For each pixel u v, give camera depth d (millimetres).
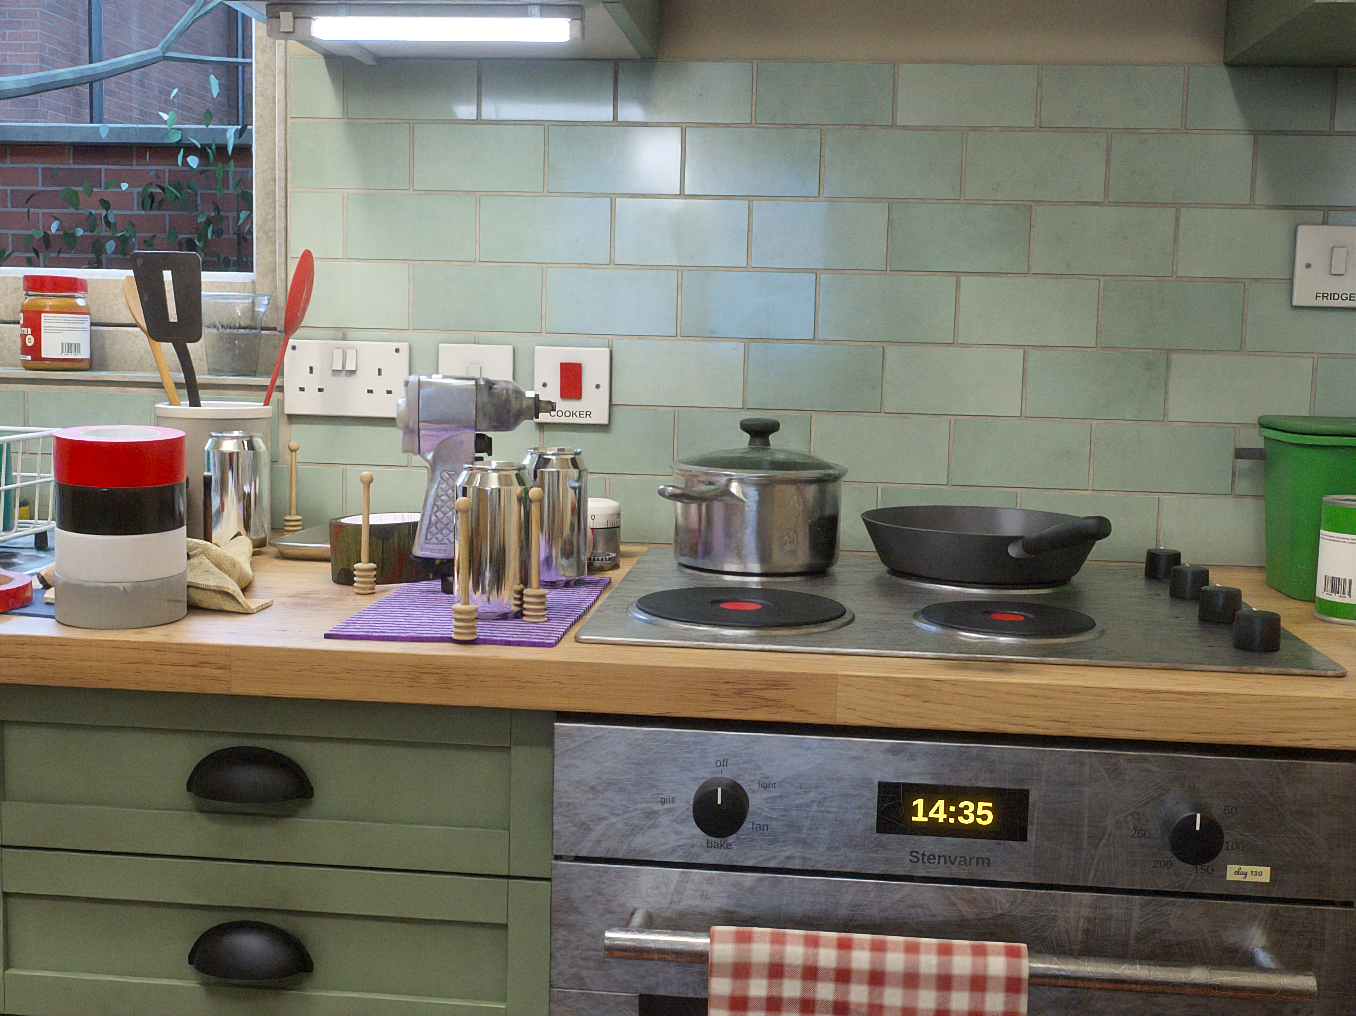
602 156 1737
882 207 1713
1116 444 1715
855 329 1730
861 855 1161
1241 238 1679
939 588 1494
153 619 1251
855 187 1714
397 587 1464
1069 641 1252
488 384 1382
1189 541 1718
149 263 1579
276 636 1226
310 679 1191
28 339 1850
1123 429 1713
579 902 1186
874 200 1714
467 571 1208
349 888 1248
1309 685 1145
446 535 1400
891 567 1545
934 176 1704
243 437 1612
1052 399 1717
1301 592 1515
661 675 1163
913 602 1419
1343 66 1651
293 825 1247
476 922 1249
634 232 1743
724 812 1145
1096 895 1146
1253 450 1584
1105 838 1141
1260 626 1232
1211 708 1126
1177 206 1683
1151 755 1132
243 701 1240
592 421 1761
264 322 1937
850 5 1701
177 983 1273
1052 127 1687
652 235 1741
